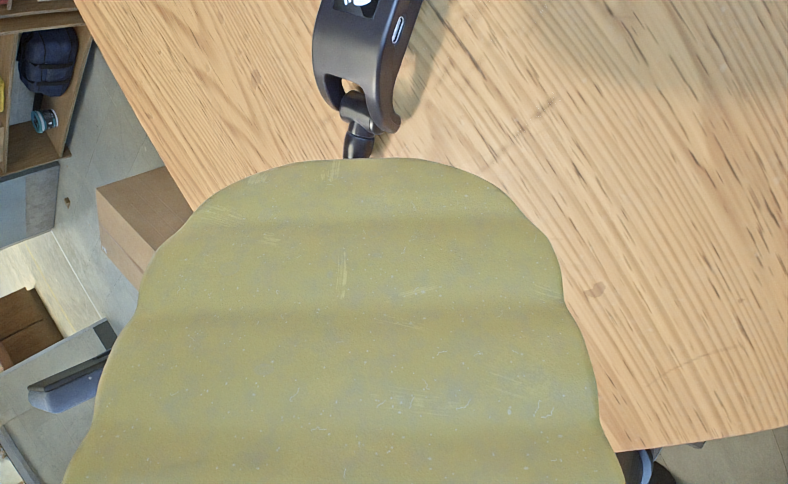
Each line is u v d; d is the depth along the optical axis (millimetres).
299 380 75
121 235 1712
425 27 159
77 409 3039
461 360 76
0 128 2000
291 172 114
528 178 158
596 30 128
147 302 89
